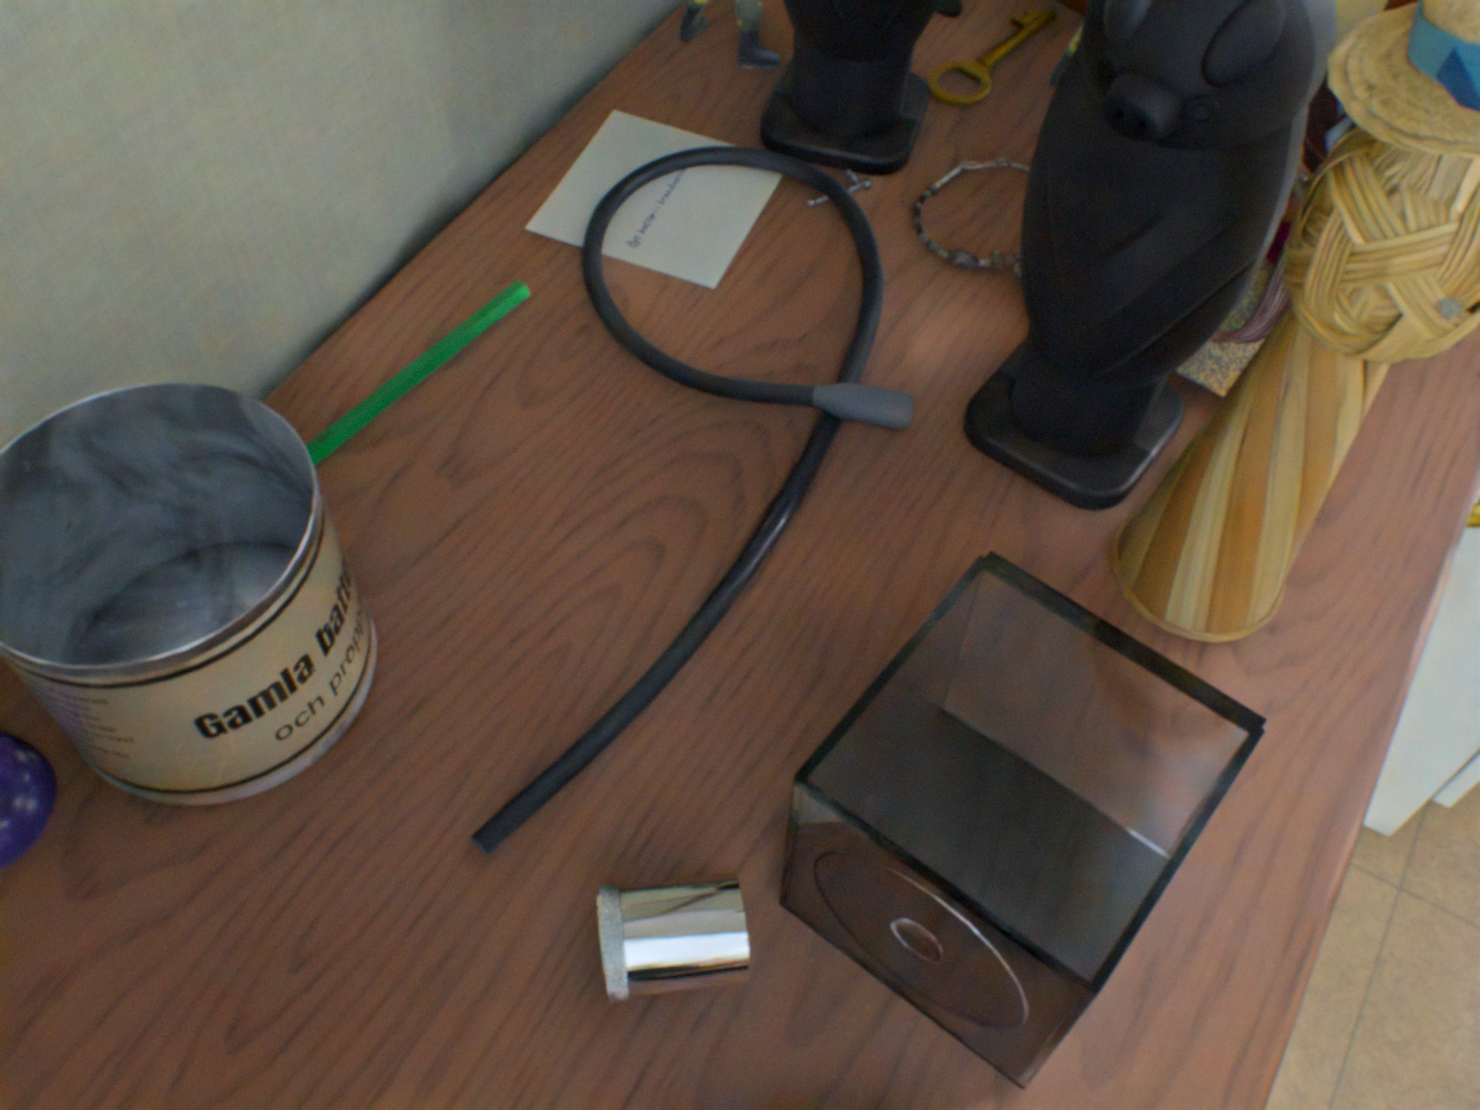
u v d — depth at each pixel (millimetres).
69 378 399
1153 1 316
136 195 391
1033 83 562
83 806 370
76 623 392
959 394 463
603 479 439
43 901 355
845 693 396
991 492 439
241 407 361
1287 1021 345
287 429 353
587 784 378
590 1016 341
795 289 490
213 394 360
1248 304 436
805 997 345
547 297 485
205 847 364
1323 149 386
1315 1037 1132
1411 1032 1136
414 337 472
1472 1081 1114
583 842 368
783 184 522
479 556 420
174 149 396
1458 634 1013
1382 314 290
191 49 386
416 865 363
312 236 467
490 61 513
